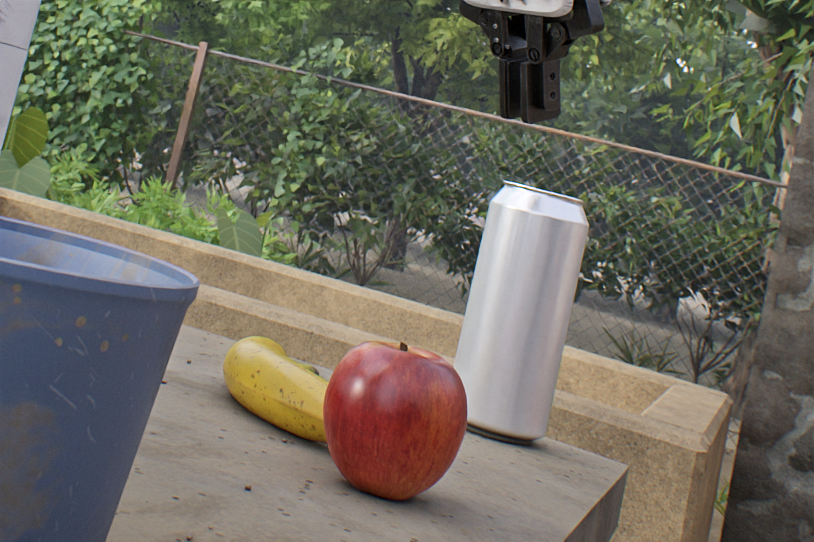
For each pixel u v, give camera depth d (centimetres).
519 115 97.4
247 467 69.2
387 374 69.3
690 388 301.2
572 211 96.6
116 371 35.3
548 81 95.3
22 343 33.8
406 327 324.8
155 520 56.6
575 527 76.7
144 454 66.6
